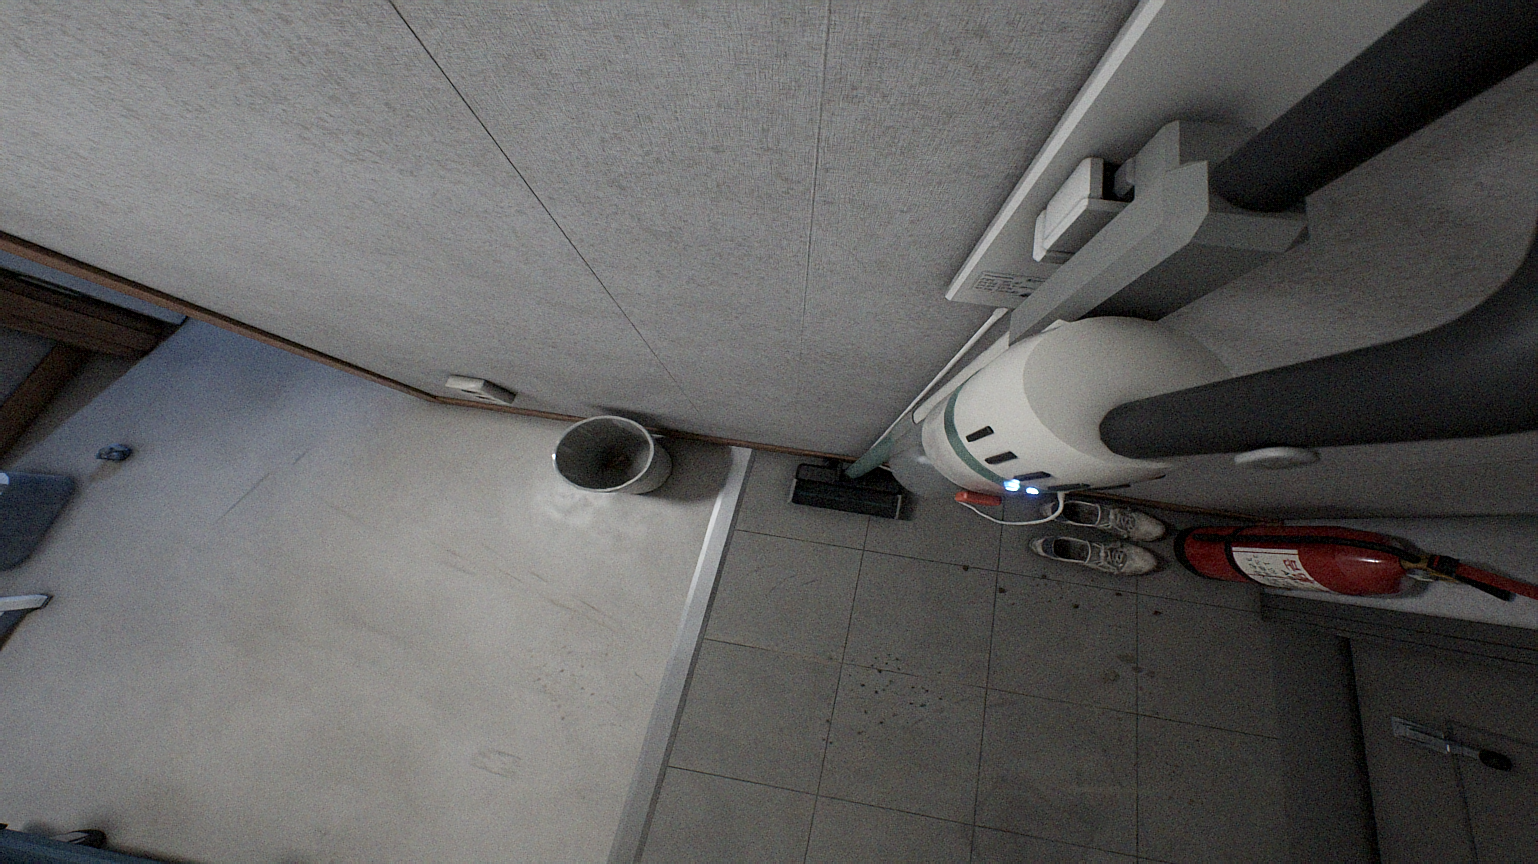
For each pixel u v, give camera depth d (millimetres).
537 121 266
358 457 1271
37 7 243
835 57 204
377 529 1205
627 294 468
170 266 593
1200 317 354
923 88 212
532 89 245
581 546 1184
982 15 180
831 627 1114
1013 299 344
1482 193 220
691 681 1078
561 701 1067
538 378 881
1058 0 171
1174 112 191
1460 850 846
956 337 449
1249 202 152
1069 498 1211
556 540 1190
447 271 480
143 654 1111
